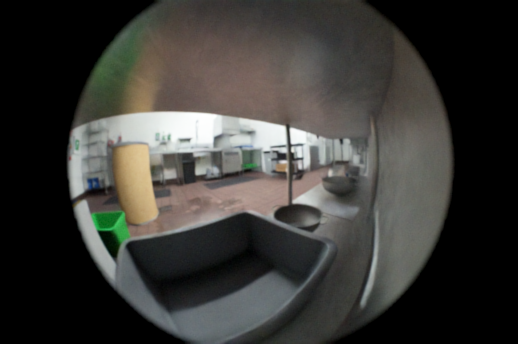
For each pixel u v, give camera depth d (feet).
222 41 0.422
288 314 0.226
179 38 0.286
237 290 0.722
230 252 1.264
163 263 0.678
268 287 0.769
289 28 0.341
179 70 0.571
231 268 1.043
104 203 2.353
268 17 0.270
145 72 0.402
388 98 0.707
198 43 0.385
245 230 1.459
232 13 0.225
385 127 1.153
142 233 2.067
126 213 2.115
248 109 1.672
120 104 0.529
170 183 9.455
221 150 11.068
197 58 0.516
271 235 1.189
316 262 0.761
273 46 0.505
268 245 1.207
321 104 1.446
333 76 0.754
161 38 0.214
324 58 0.554
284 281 0.831
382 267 0.365
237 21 0.287
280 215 2.062
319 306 0.412
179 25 0.193
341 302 0.352
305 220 1.946
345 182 3.385
